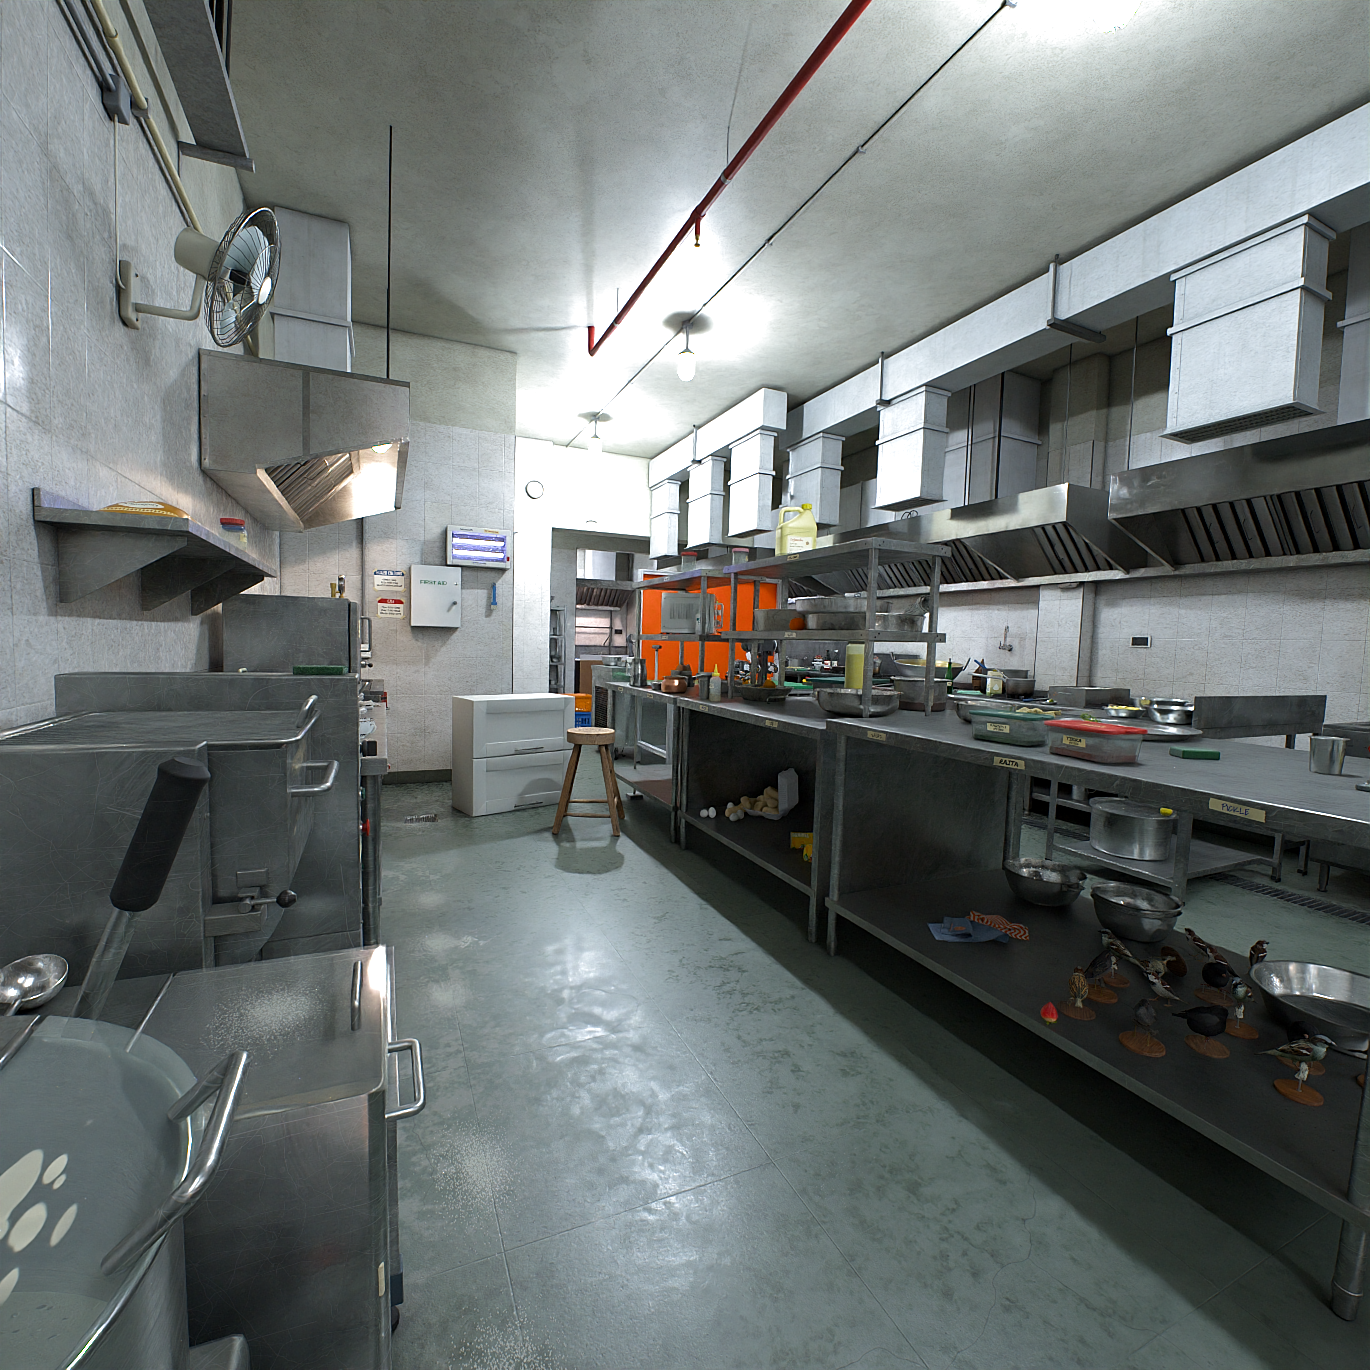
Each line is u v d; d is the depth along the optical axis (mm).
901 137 2870
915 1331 1098
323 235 3546
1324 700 3439
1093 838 3540
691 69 2556
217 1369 487
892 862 2692
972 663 6150
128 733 1007
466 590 5220
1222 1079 1447
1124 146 2858
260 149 3030
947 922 2240
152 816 479
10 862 821
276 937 1398
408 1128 1535
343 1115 650
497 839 3797
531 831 3976
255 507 3435
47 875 838
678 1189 1387
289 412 2738
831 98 2674
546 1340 1069
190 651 2506
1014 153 2934
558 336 4916
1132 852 3358
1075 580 5004
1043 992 1818
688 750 3670
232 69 2583
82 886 854
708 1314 1121
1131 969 1961
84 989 475
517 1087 1693
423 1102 783
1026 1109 1657
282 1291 639
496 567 5213
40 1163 324
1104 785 1491
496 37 2433
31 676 1359
